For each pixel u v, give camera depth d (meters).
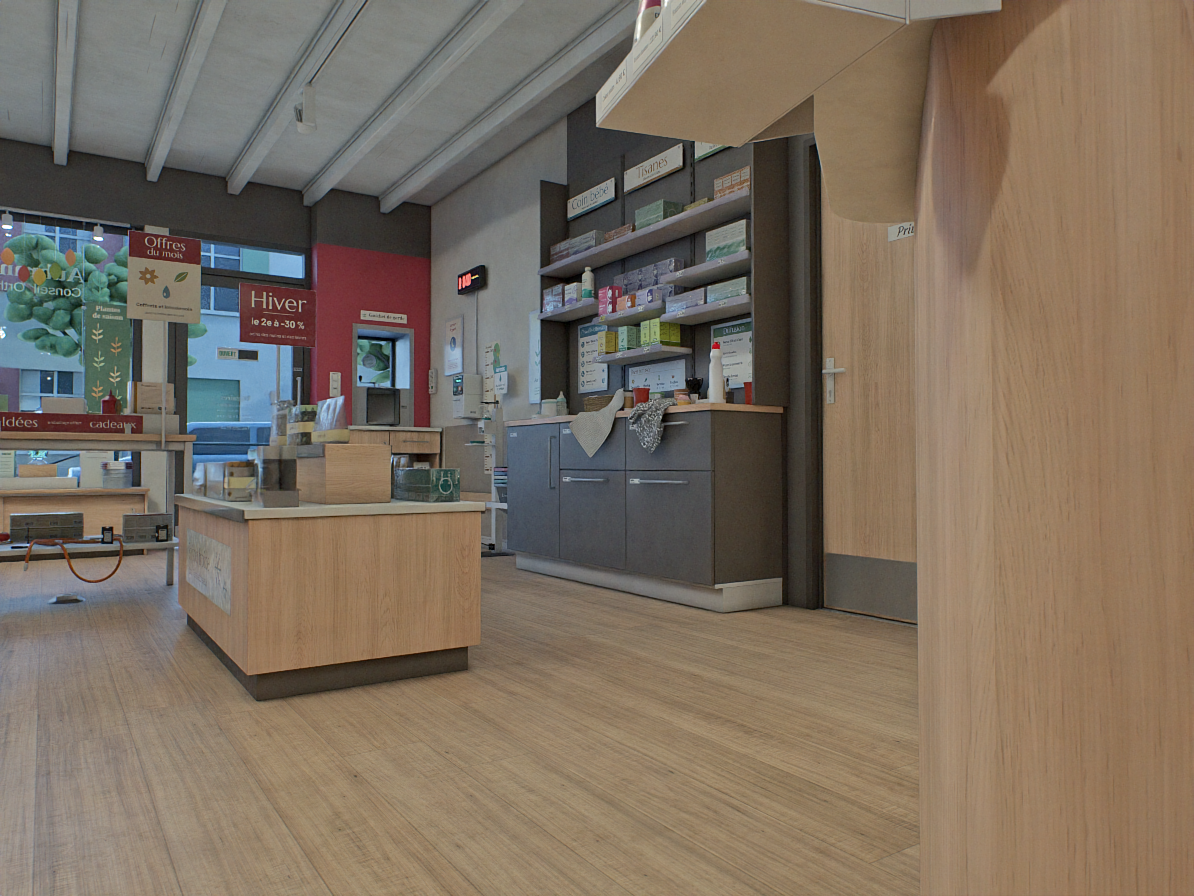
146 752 1.850
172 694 2.318
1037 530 0.573
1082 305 0.557
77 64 4.747
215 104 5.275
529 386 5.791
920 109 0.839
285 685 2.289
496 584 4.440
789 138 3.804
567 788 1.642
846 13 0.507
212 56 4.656
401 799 1.589
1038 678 0.571
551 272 5.179
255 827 1.467
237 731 1.995
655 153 4.593
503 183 6.188
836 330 3.639
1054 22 0.570
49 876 1.293
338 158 6.112
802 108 0.741
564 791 1.627
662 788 1.641
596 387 5.048
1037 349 0.574
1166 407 0.537
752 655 2.783
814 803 1.568
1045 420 0.570
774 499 3.740
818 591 3.677
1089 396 0.554
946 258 0.651
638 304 4.378
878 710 2.159
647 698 2.273
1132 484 0.542
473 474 6.562
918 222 0.963
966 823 0.622
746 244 3.721
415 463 7.052
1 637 3.088
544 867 1.320
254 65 4.761
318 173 6.515
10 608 3.714
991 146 0.603
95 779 1.692
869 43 0.543
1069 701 0.557
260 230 6.750
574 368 5.271
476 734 1.971
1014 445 0.585
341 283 6.906
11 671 2.579
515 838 1.422
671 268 4.325
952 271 0.642
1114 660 0.544
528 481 4.868
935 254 0.679
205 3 3.994
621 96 0.624
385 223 7.124
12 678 2.494
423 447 6.969
